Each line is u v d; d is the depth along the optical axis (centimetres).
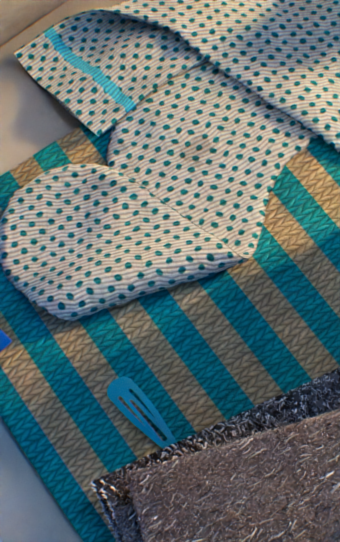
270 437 40.1
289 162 49.6
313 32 51.9
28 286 46.9
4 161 50.7
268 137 49.7
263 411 42.1
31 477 44.9
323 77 50.9
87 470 44.5
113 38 52.6
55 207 48.7
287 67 50.9
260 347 46.3
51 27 52.1
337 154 49.7
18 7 52.0
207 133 49.8
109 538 43.4
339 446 40.0
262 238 48.2
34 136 51.1
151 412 44.7
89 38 52.8
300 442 40.0
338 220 48.4
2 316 47.2
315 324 46.6
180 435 44.9
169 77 50.6
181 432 45.0
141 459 42.3
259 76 50.6
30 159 50.1
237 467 39.7
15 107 51.8
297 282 47.3
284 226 48.4
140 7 51.8
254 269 47.6
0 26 52.3
